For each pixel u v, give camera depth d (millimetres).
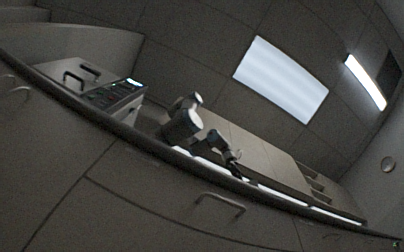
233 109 1950
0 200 118
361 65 1463
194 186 371
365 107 1678
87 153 292
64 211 181
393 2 753
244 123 2009
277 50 1600
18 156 187
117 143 361
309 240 359
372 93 1523
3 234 91
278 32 1515
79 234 169
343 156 2043
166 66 1814
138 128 1451
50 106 324
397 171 1215
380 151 1624
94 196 232
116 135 382
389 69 1360
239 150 1261
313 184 1658
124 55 1484
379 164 1568
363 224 1394
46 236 136
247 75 1762
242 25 1539
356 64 1428
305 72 1651
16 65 324
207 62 1752
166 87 1920
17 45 396
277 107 1871
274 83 1759
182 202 317
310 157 2114
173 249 224
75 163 258
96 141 331
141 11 1556
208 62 1751
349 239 430
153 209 272
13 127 215
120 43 1287
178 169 394
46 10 1420
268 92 1812
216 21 1552
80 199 213
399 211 946
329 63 1553
